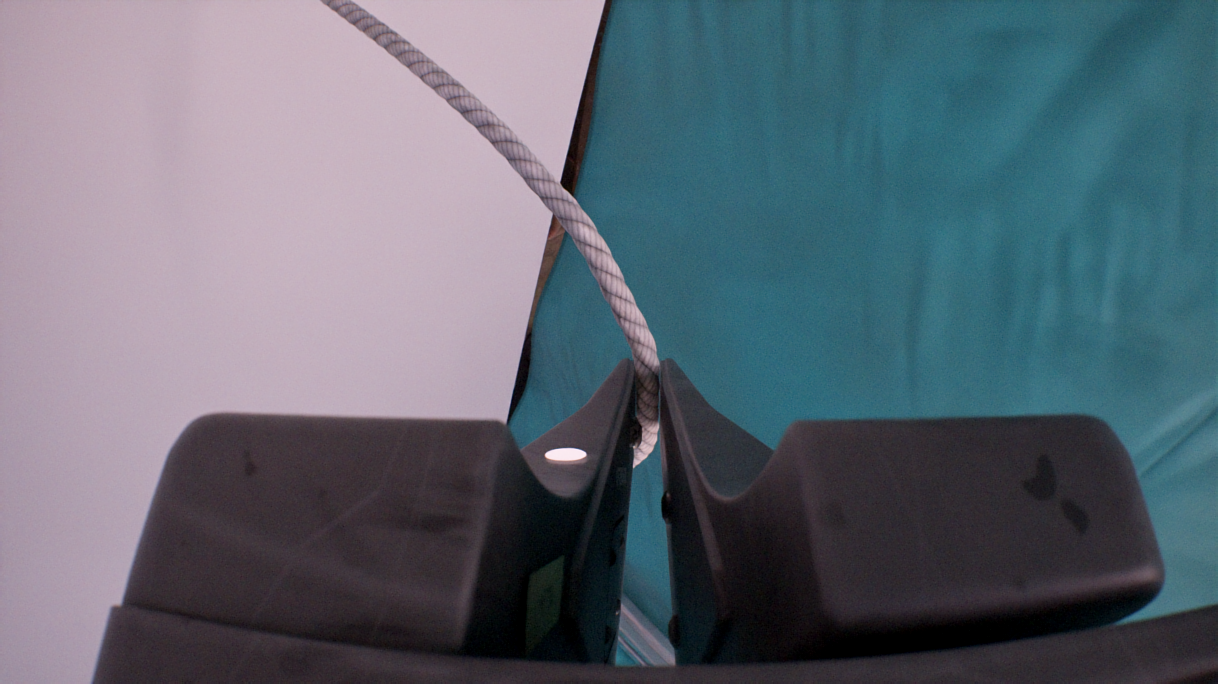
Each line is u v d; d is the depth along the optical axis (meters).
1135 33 0.214
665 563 0.596
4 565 0.297
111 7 0.193
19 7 0.165
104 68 0.206
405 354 0.482
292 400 0.421
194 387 0.349
